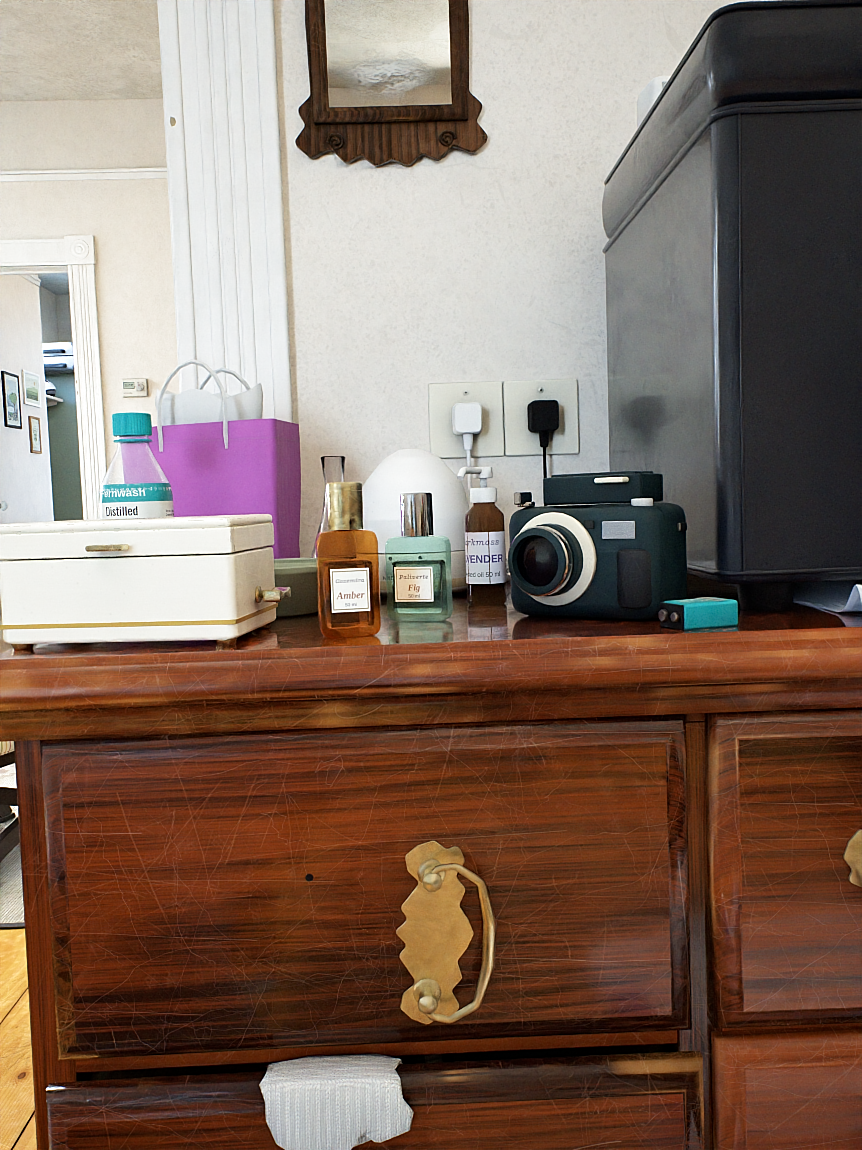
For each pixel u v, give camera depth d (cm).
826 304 70.9
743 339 70.9
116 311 497.5
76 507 862.1
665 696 65.5
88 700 63.0
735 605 67.5
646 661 63.9
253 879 65.5
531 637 65.6
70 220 494.0
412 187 116.0
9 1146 149.7
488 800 65.5
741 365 70.9
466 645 64.6
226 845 65.3
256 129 113.6
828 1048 67.6
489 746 65.3
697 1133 65.4
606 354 117.9
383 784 65.3
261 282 114.8
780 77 69.7
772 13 69.4
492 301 117.1
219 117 113.1
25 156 491.5
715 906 67.2
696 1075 65.1
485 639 65.5
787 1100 67.4
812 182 70.3
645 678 63.8
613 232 105.6
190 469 98.4
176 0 112.3
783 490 71.7
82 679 63.1
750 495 71.7
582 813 65.7
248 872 65.4
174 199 113.3
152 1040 66.1
